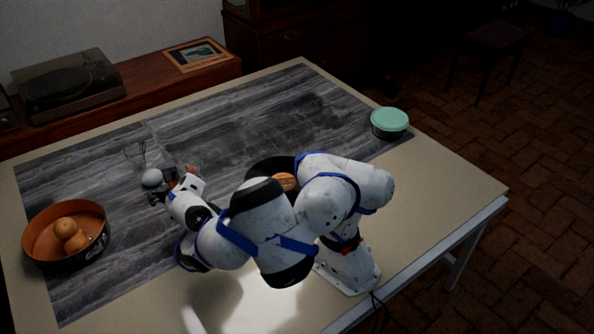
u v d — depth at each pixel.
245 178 1.505
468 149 2.789
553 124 3.015
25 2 1.857
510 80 3.409
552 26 4.142
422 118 3.066
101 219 1.353
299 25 2.467
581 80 3.520
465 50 3.038
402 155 1.611
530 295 1.943
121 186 1.475
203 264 0.893
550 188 2.500
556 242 2.184
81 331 1.061
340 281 1.168
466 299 1.930
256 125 1.760
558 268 2.058
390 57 3.383
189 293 1.150
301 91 1.972
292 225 0.735
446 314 1.873
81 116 1.863
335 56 2.821
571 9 4.376
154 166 1.558
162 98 2.094
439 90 3.374
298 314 1.103
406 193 1.452
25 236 1.224
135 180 1.499
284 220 0.725
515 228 2.259
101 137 1.695
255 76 2.083
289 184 1.482
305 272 0.737
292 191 1.455
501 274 2.034
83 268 1.209
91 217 1.359
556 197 2.441
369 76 3.349
